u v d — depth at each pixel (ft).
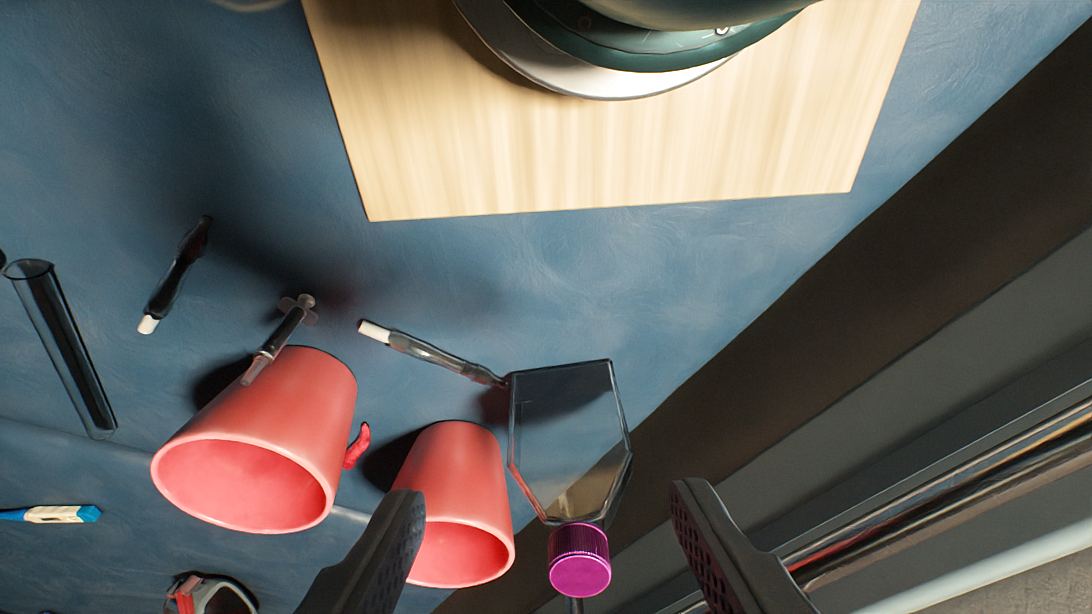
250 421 0.818
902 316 1.263
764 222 0.883
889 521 0.783
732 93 0.712
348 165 0.815
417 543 0.421
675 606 1.442
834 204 0.864
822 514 1.161
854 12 0.648
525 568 2.497
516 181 0.797
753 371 1.653
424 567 1.149
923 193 1.361
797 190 0.808
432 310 1.011
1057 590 0.817
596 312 1.015
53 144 0.792
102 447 1.366
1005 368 0.960
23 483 1.417
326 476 0.867
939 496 0.736
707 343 1.075
